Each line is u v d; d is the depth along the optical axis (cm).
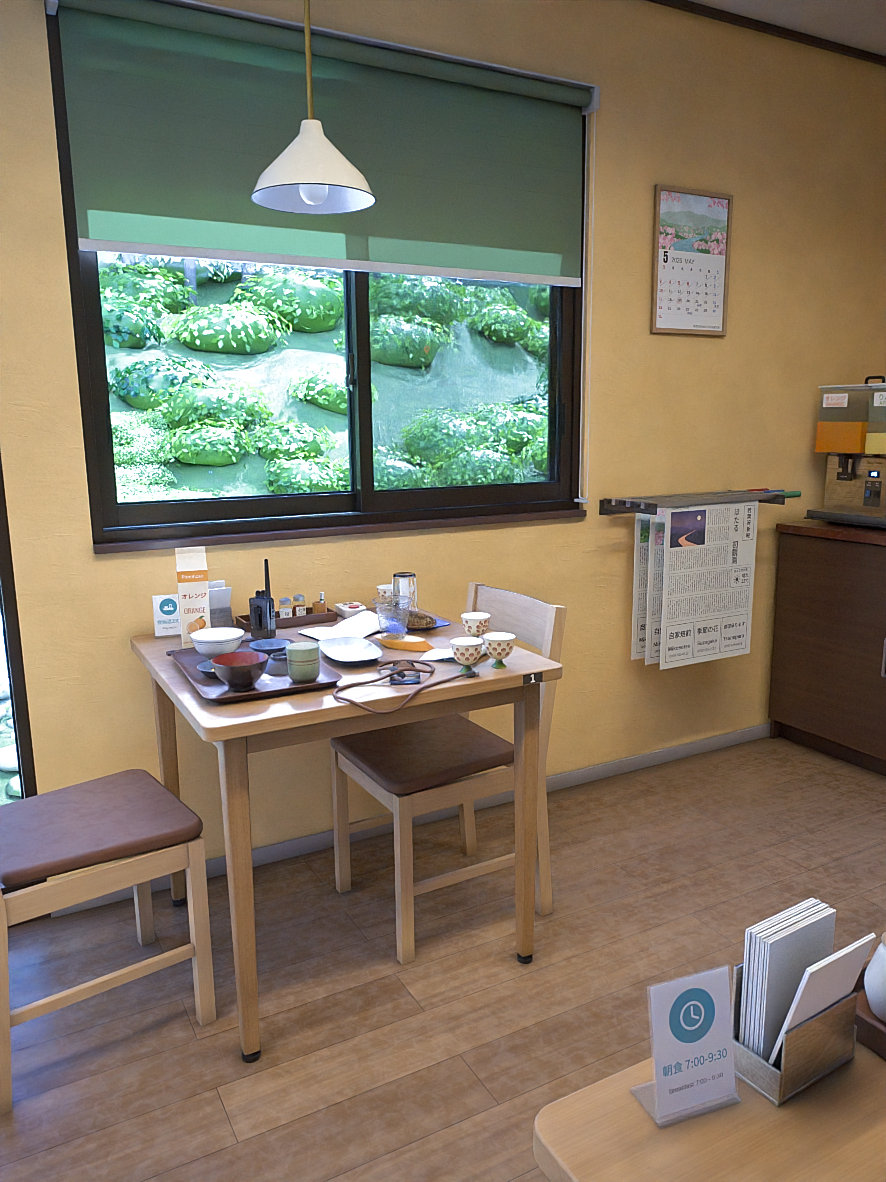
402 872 200.8
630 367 286.3
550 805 288.4
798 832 267.8
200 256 216.9
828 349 329.1
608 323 279.3
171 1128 158.4
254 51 216.1
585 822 276.0
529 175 257.4
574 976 200.1
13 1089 168.1
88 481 215.4
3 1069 160.9
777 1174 62.3
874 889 235.3
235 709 164.0
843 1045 72.3
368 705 168.4
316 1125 158.7
